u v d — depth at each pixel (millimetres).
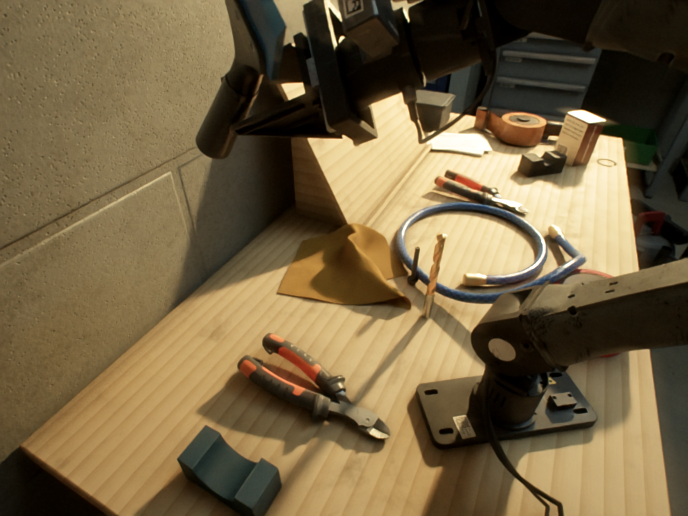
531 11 250
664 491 393
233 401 472
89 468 413
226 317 577
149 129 476
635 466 412
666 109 2498
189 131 532
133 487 398
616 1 215
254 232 738
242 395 478
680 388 1396
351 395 477
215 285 630
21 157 364
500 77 2387
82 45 384
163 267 559
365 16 238
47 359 441
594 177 909
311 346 535
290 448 428
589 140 915
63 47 370
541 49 2240
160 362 516
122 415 459
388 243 715
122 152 453
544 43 2218
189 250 596
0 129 344
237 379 496
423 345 536
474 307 590
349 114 308
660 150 2628
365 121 367
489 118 1106
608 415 456
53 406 464
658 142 2558
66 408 466
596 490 394
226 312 585
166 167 517
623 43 224
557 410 449
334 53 307
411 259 647
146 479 404
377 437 429
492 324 380
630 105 2568
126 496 392
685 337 275
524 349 368
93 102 408
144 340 544
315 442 433
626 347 307
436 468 411
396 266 663
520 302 393
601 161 973
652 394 477
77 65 385
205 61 523
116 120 436
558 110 2366
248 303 599
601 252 692
